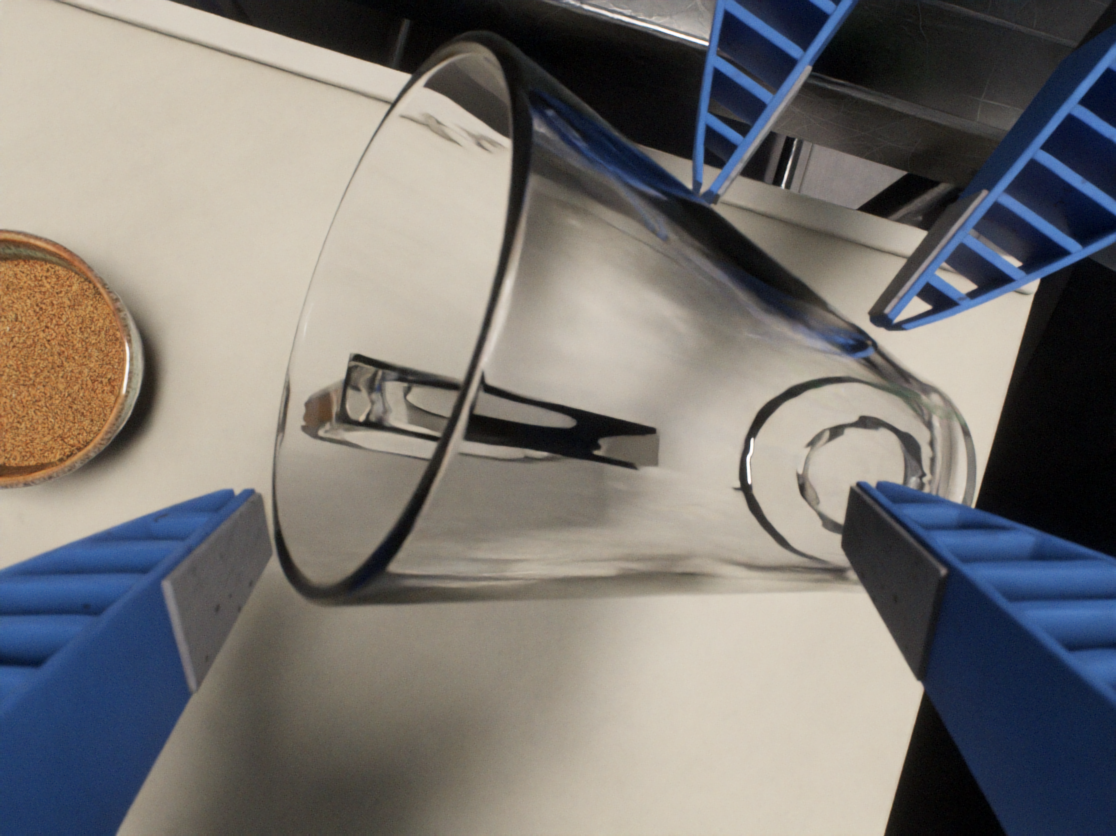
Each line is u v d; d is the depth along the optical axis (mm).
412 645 286
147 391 284
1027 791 72
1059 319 777
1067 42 276
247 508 105
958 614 84
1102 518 777
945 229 139
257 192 286
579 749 288
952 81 275
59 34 285
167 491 284
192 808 283
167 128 286
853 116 289
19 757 62
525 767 287
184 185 285
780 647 291
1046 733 69
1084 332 778
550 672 288
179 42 286
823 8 131
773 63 141
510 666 288
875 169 1099
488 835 287
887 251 292
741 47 144
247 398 285
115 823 75
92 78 285
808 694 291
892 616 98
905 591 94
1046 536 92
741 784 290
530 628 288
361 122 288
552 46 302
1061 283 790
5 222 283
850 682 292
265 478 285
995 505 773
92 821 71
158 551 91
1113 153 130
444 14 301
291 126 287
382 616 286
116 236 284
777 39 134
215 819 283
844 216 289
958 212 138
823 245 293
